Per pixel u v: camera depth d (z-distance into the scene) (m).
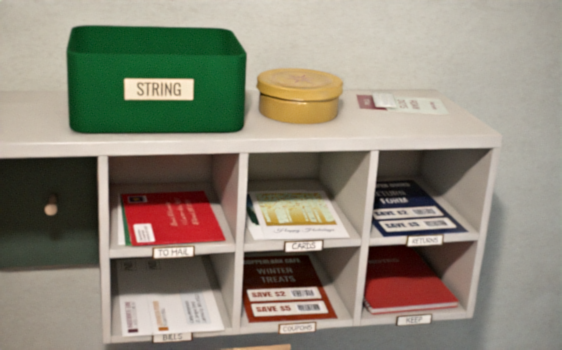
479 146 1.200
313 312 1.276
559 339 1.704
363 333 1.589
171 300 1.283
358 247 1.231
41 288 1.407
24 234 1.343
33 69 1.268
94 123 1.093
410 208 1.329
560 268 1.635
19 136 1.075
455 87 1.437
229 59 1.094
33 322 1.427
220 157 1.288
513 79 1.456
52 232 1.352
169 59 1.079
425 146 1.180
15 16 1.233
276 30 1.329
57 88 1.286
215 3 1.291
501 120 1.481
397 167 1.461
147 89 1.088
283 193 1.353
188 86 1.097
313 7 1.328
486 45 1.420
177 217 1.236
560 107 1.498
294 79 1.224
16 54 1.254
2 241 1.339
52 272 1.400
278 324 1.237
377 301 1.298
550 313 1.673
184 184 1.372
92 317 1.449
